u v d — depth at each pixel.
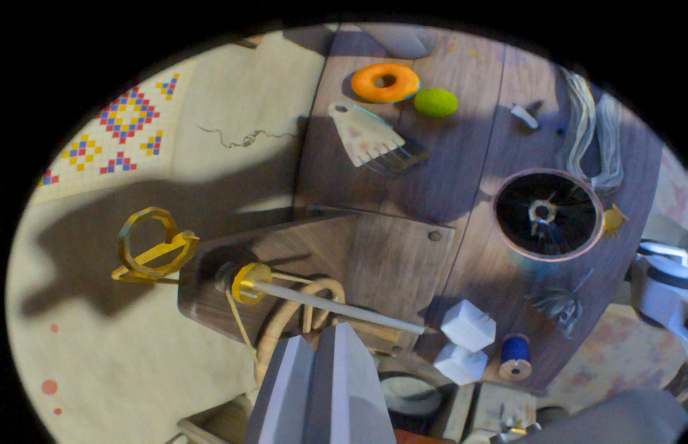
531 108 0.284
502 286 0.456
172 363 0.386
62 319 0.201
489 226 0.417
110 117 0.147
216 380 0.507
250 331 0.309
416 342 0.565
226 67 0.213
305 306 0.376
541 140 0.318
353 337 0.086
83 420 0.230
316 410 0.053
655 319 0.471
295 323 0.404
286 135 0.402
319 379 0.063
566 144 0.287
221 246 0.223
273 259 0.299
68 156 0.136
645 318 0.506
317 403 0.055
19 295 0.144
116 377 0.286
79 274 0.210
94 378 0.251
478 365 0.489
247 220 0.432
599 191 0.314
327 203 0.485
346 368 0.064
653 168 0.260
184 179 0.287
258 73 0.261
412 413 1.694
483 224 0.419
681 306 0.395
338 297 0.453
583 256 0.383
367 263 0.493
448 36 0.247
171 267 0.085
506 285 0.453
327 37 0.291
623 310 1.064
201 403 0.478
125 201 0.229
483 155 0.363
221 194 0.356
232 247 0.235
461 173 0.390
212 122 0.267
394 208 0.453
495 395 1.413
